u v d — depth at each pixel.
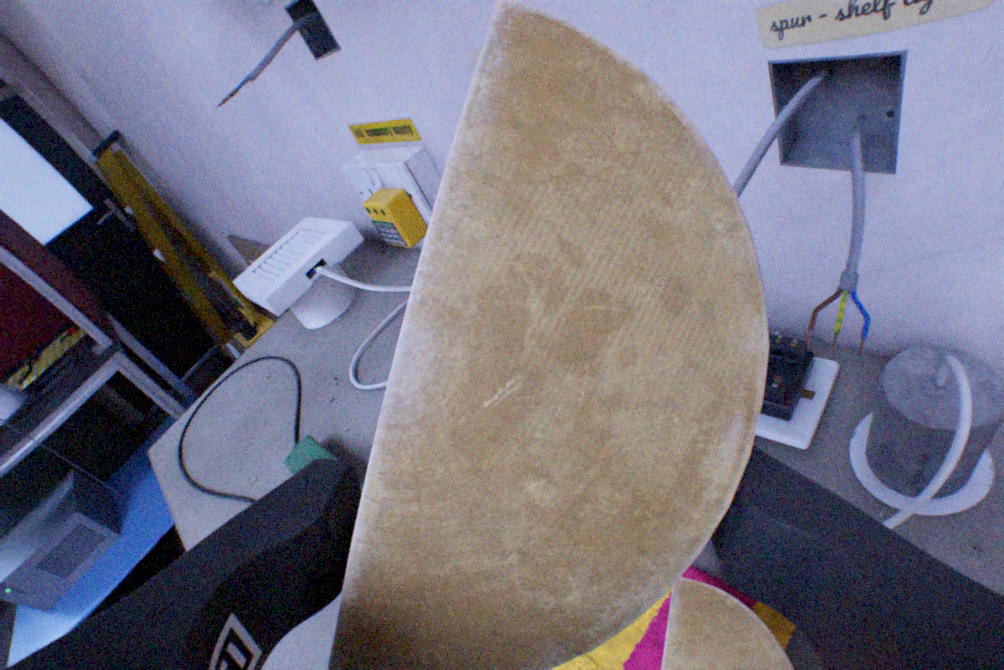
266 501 0.100
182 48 0.808
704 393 0.090
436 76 0.468
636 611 0.093
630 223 0.087
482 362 0.087
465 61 0.429
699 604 0.243
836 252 0.329
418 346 0.087
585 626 0.093
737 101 0.300
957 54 0.208
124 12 0.861
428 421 0.088
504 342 0.087
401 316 0.669
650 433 0.089
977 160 0.230
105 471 2.290
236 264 2.212
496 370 0.087
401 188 0.585
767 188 0.332
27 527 1.706
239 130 0.925
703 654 0.226
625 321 0.088
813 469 0.324
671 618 0.243
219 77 0.798
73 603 1.593
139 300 2.735
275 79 0.676
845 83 0.274
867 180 0.277
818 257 0.343
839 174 0.288
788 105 0.252
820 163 0.295
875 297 0.331
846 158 0.288
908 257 0.292
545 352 0.088
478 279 0.086
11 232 1.447
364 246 0.878
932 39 0.209
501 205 0.086
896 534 0.077
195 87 0.910
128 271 2.654
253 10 0.573
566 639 0.093
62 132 2.264
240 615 0.083
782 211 0.337
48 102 2.187
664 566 0.092
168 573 0.081
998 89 0.207
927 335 0.320
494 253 0.086
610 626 0.093
